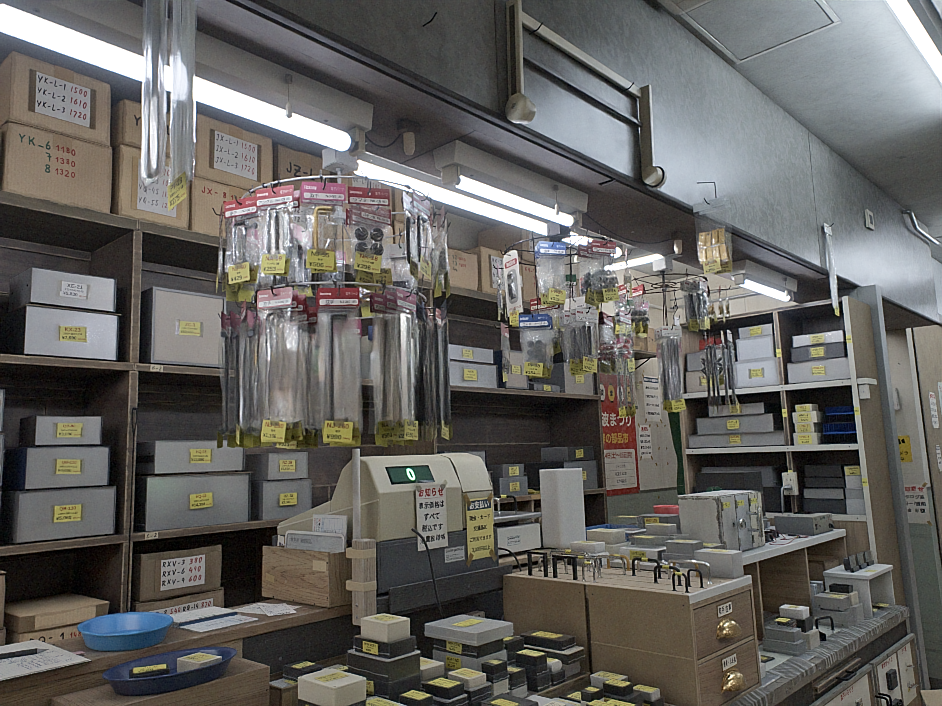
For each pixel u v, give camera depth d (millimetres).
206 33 1132
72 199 2048
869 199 3381
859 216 3230
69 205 2031
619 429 4547
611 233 2214
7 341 2015
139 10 1062
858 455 3018
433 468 1856
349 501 1753
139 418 2424
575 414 3899
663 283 2459
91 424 2020
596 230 2179
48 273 1990
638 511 4593
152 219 2205
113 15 1037
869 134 2921
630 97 1850
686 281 2343
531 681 1580
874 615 2474
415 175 1923
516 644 1673
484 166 1593
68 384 2264
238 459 2319
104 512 2013
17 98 1982
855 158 3156
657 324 5061
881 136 2944
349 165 1534
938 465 4341
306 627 1571
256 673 1322
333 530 1713
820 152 2934
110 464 2130
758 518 2239
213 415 2611
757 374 3078
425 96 1338
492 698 1424
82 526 1970
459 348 3118
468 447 3536
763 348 3086
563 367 3637
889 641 2429
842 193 3086
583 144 1664
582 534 2352
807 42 2244
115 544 2061
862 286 3074
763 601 2542
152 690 1199
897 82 2515
